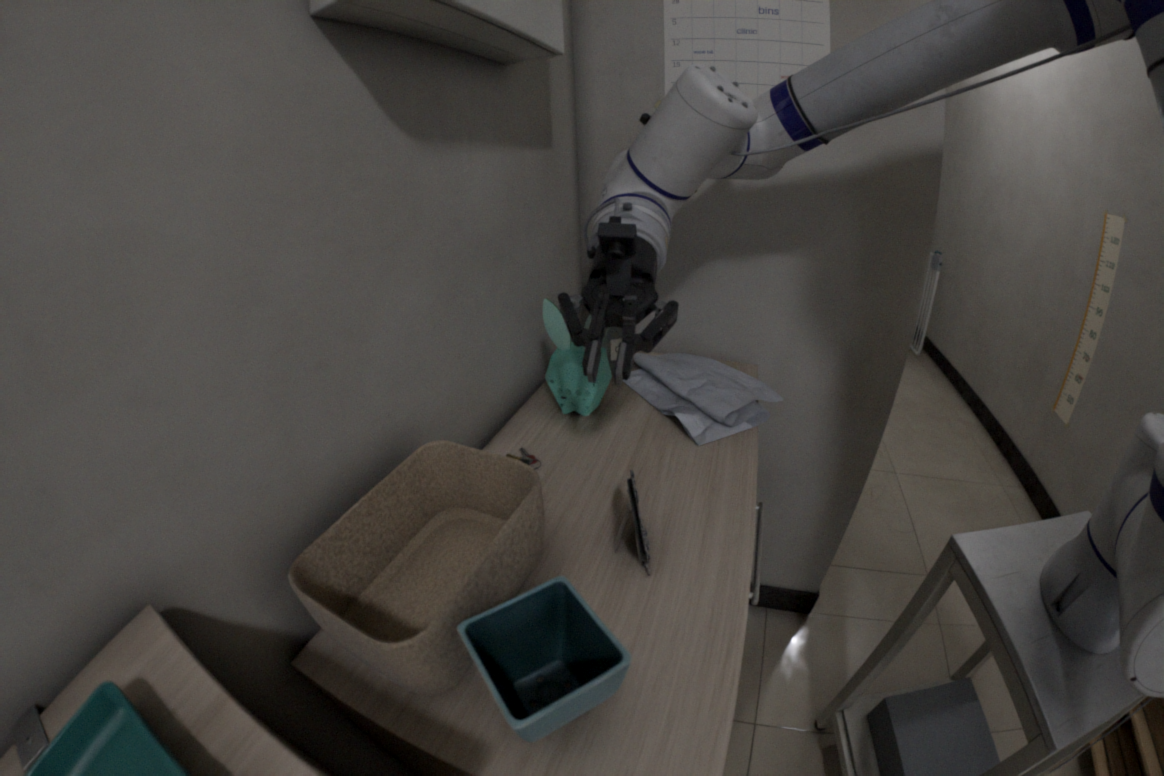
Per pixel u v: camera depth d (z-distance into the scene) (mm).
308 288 320
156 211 187
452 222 490
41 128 94
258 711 269
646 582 397
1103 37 125
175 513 222
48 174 109
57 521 135
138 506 194
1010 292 1684
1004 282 1743
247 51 209
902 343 742
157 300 201
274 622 301
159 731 116
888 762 563
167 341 212
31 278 115
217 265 239
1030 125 1284
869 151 619
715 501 492
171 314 212
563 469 561
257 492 291
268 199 267
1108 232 869
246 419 279
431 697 292
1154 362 659
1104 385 941
